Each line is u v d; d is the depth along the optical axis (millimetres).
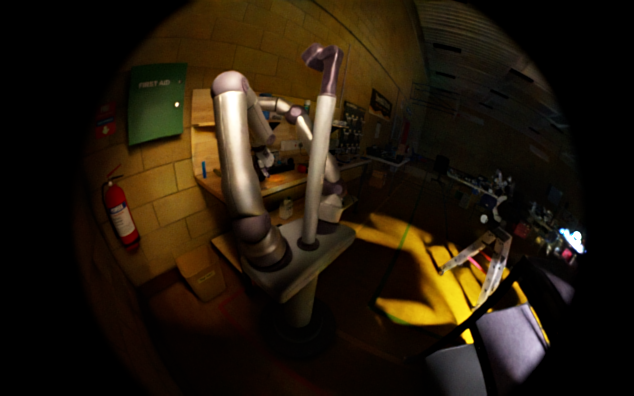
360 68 2196
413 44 3877
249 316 1084
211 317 979
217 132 331
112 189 470
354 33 1643
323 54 356
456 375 591
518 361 263
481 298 1177
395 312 1280
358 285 1522
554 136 5131
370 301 1372
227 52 768
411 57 4149
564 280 225
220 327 936
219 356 747
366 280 1585
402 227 2553
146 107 477
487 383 261
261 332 958
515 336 388
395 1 1823
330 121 458
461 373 593
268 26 842
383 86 3174
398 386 714
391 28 2309
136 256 763
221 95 290
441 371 645
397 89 4023
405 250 2062
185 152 927
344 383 751
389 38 2449
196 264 1127
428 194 4310
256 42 880
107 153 418
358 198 2603
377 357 925
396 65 3330
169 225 991
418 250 2090
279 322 976
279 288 489
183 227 1109
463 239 2484
